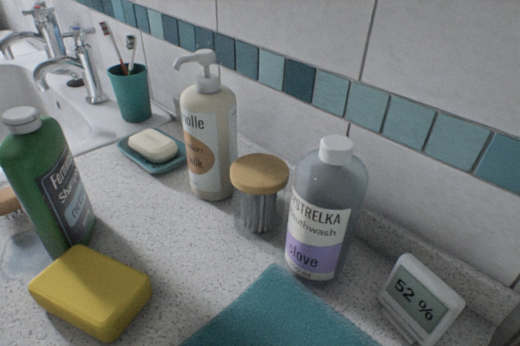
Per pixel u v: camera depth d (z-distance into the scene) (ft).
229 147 1.527
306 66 1.376
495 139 0.994
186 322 1.178
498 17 0.872
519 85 0.900
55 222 1.221
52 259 1.335
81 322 1.070
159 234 1.492
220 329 1.086
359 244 1.490
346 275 1.359
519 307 1.158
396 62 1.107
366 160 1.359
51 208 1.186
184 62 1.306
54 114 2.897
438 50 1.003
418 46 1.038
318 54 1.311
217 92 1.426
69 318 1.104
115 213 1.584
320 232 1.106
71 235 1.299
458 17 0.933
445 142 1.102
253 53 1.562
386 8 1.058
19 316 1.172
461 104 1.021
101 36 2.712
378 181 1.360
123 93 2.115
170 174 1.833
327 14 1.213
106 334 1.064
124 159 1.926
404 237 1.331
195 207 1.637
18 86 3.121
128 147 1.984
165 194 1.703
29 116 1.091
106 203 1.635
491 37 0.900
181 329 1.158
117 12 2.348
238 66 1.675
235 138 1.548
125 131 2.167
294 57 1.401
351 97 1.286
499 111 0.958
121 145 1.956
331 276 1.259
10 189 1.520
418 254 1.317
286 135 1.634
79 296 1.114
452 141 1.085
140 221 1.550
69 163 1.287
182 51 1.973
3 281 1.278
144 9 2.079
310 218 1.090
